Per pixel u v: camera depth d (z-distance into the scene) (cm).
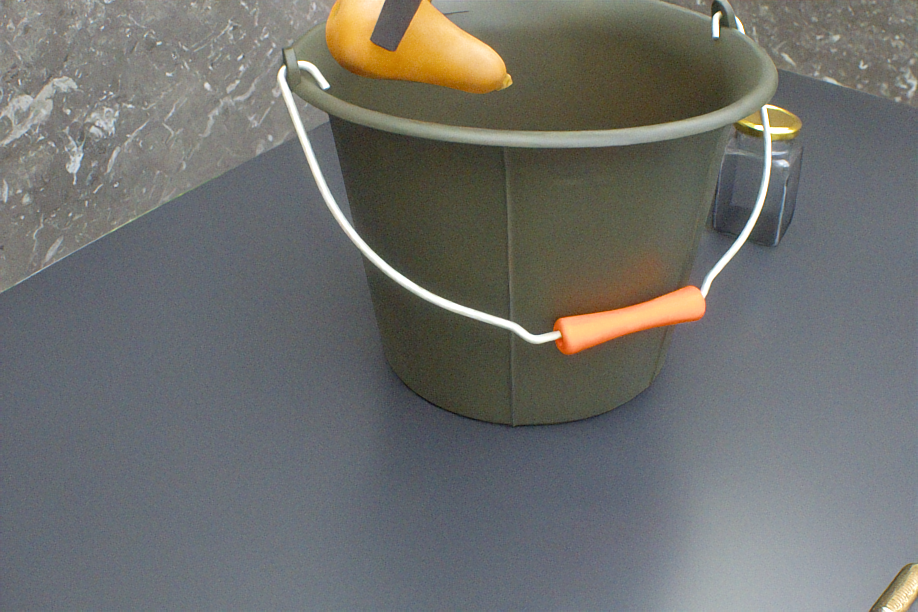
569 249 54.3
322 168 99.8
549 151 49.4
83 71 80.7
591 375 61.8
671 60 68.0
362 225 61.4
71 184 84.1
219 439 64.2
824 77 122.6
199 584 53.3
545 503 58.6
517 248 54.3
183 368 71.1
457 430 64.6
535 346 59.3
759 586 51.9
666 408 65.8
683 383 68.1
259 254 85.1
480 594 52.6
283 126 105.1
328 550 55.7
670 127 48.1
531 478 60.5
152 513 58.2
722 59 62.8
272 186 96.6
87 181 85.6
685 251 59.7
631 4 70.1
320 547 55.9
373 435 64.4
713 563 53.7
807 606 50.3
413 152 52.3
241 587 53.2
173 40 88.1
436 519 57.7
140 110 87.9
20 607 51.2
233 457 62.7
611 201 52.5
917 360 69.2
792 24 121.8
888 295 77.1
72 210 85.2
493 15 72.7
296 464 62.1
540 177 51.0
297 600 52.4
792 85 120.6
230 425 65.5
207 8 90.0
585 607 51.5
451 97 74.5
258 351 72.7
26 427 65.3
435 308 59.8
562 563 54.4
